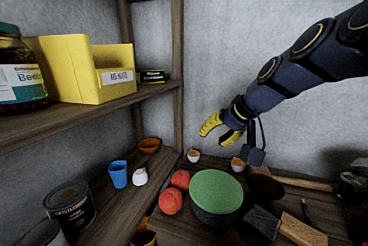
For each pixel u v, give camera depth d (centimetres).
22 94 23.4
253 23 56.4
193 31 64.2
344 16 12.4
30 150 43.6
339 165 63.5
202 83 70.7
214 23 60.6
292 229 43.2
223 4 57.4
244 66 62.4
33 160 44.6
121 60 39.8
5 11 35.8
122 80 34.7
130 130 86.5
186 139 84.8
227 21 58.9
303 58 14.8
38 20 41.7
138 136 89.3
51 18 44.5
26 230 45.1
